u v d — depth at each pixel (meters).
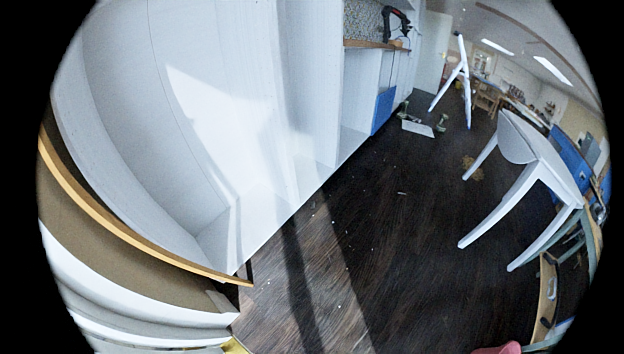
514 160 0.494
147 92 0.347
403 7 1.217
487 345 0.312
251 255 0.761
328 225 0.986
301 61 0.791
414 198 1.115
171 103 0.454
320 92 0.860
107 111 0.225
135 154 0.391
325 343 0.530
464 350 0.359
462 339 0.415
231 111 0.715
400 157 1.445
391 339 0.518
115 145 0.299
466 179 1.222
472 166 1.113
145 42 0.234
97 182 0.141
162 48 0.307
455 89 4.277
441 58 2.569
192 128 0.584
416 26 1.573
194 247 0.643
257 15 0.326
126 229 0.189
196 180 0.698
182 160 0.598
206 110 0.604
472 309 0.523
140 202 0.354
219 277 0.483
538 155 0.320
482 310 0.494
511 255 0.673
